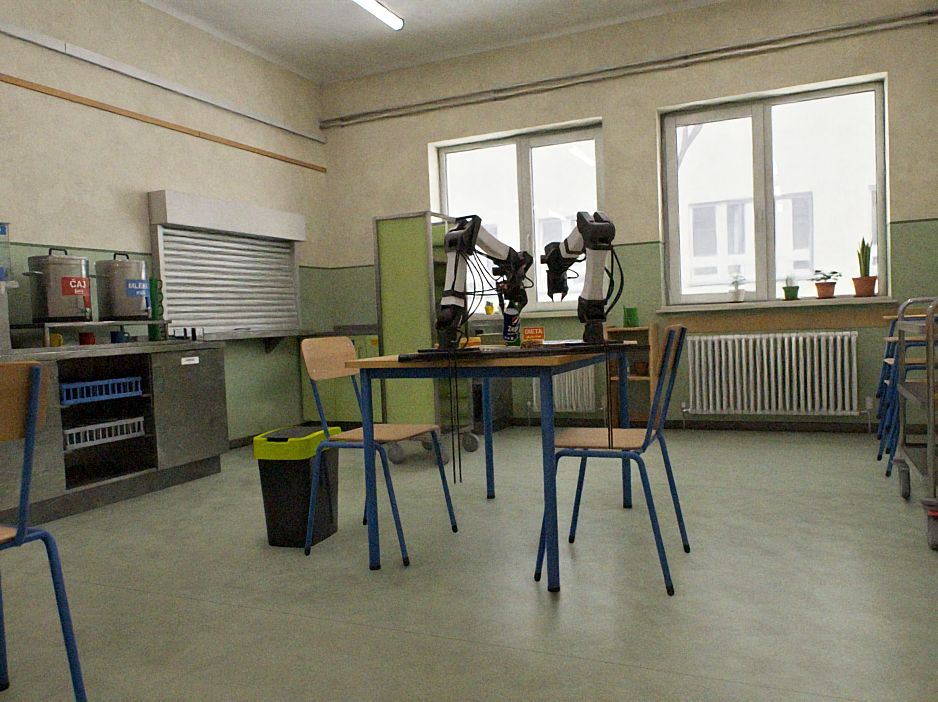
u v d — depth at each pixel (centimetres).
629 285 559.1
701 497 347.2
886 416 407.1
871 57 485.1
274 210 573.7
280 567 272.1
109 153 455.0
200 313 515.1
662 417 261.1
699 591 231.3
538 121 580.6
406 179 631.6
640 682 175.9
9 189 396.4
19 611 239.4
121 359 415.0
